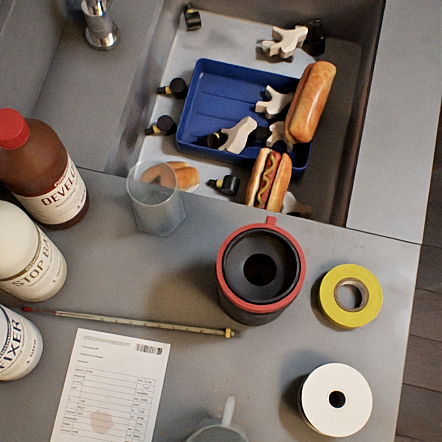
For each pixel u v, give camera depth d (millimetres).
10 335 646
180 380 769
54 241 819
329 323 797
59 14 889
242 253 699
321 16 1087
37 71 857
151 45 966
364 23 1077
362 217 844
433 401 1648
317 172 1056
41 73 872
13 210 637
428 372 1671
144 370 771
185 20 1128
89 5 834
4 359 652
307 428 757
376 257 827
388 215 846
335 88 1108
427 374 1669
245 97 1093
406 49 929
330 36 1134
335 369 738
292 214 1017
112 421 751
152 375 769
